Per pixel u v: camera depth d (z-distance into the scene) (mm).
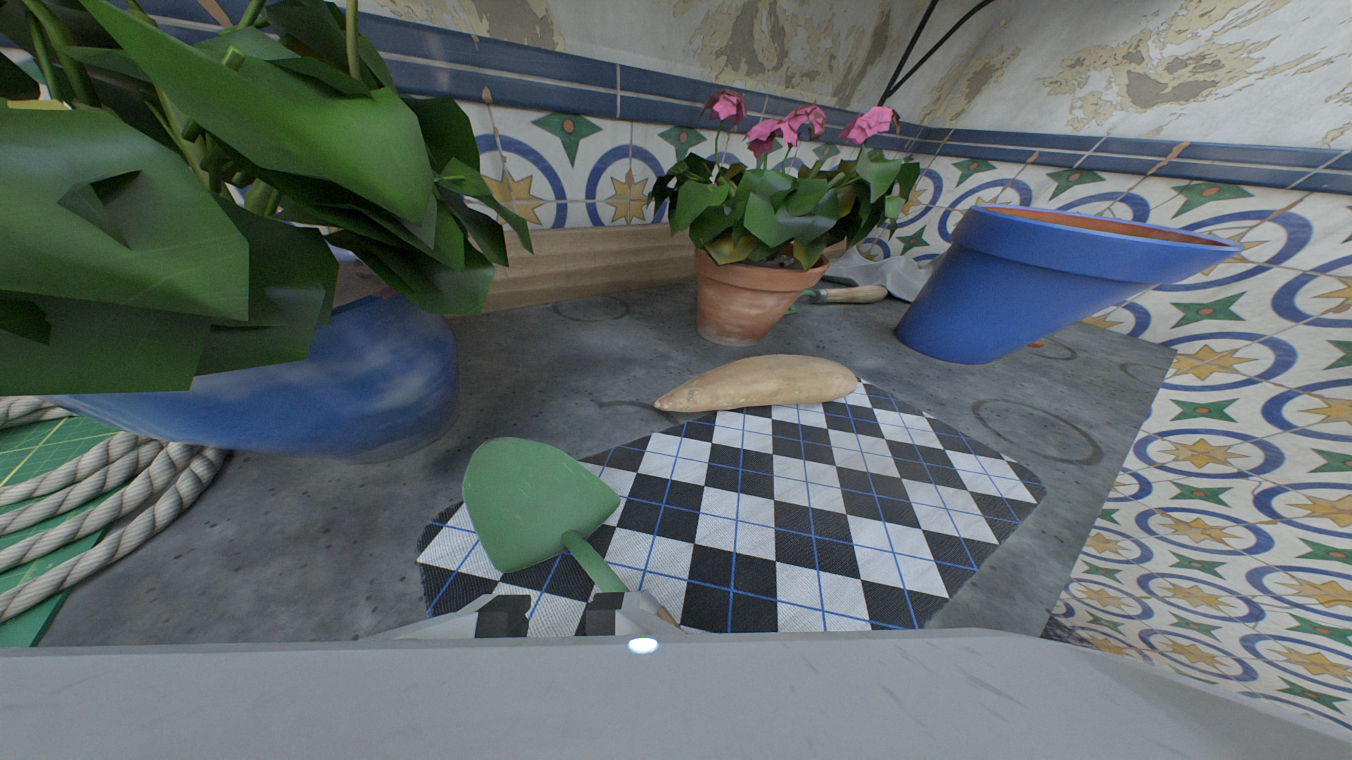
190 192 64
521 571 161
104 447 178
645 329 374
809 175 218
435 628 74
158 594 145
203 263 66
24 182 51
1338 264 355
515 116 267
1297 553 467
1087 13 395
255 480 191
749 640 52
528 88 253
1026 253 260
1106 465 260
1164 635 631
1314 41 317
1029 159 474
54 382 61
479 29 227
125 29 50
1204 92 366
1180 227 414
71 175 54
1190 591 572
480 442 227
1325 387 393
